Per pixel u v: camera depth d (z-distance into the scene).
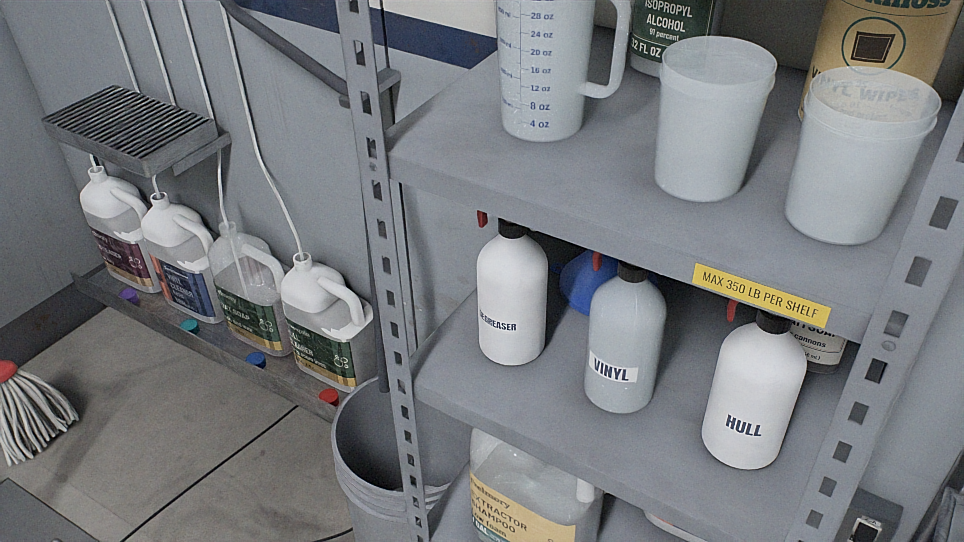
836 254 0.682
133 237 1.894
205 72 1.587
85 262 2.278
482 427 1.008
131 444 2.004
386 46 1.299
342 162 1.515
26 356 2.221
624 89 0.914
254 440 2.000
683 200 0.747
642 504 0.918
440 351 1.079
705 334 1.094
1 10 1.870
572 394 1.017
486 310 1.009
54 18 1.768
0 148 1.971
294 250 1.774
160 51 1.628
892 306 0.605
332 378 1.728
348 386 1.720
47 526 1.835
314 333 1.662
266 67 1.480
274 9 1.384
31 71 1.951
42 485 1.919
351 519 1.649
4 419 1.875
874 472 1.242
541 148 0.822
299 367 1.789
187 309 1.923
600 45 1.003
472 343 1.089
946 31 0.738
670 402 1.004
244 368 1.772
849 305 0.634
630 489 0.914
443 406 1.030
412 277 1.597
